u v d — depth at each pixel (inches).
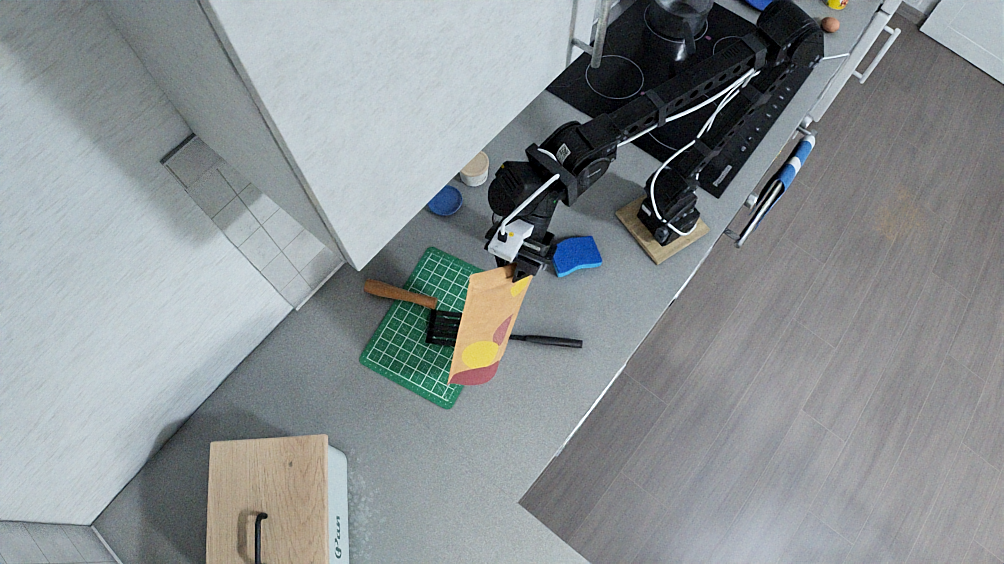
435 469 42.90
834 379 81.26
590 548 72.62
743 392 80.65
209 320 39.61
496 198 31.54
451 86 22.35
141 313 33.47
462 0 19.39
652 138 54.59
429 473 42.78
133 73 23.99
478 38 21.72
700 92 32.06
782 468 76.36
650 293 48.53
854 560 71.23
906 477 75.40
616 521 73.94
